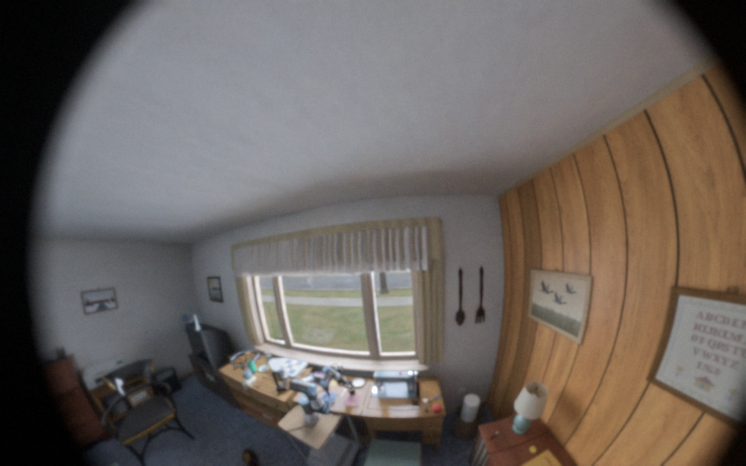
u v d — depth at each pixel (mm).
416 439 1011
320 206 1292
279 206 1093
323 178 821
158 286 814
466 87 289
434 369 1312
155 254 789
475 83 269
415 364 1316
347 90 293
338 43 152
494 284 1262
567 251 574
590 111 206
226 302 1398
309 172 719
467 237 1256
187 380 876
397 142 585
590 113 212
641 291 202
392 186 1069
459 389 1314
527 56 145
